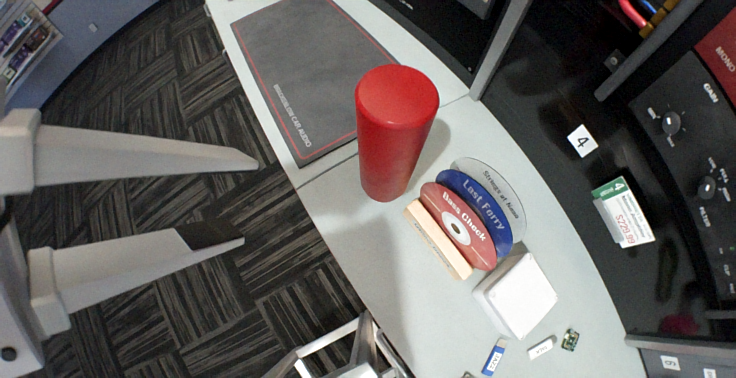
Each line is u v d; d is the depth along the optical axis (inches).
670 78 3.84
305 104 15.64
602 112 8.39
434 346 11.66
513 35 10.44
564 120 10.73
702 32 2.26
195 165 3.36
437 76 16.68
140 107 59.59
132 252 3.07
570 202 12.94
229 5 20.29
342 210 13.78
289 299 45.04
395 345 11.70
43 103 61.69
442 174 11.09
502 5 9.72
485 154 14.88
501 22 10.63
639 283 9.33
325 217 13.66
